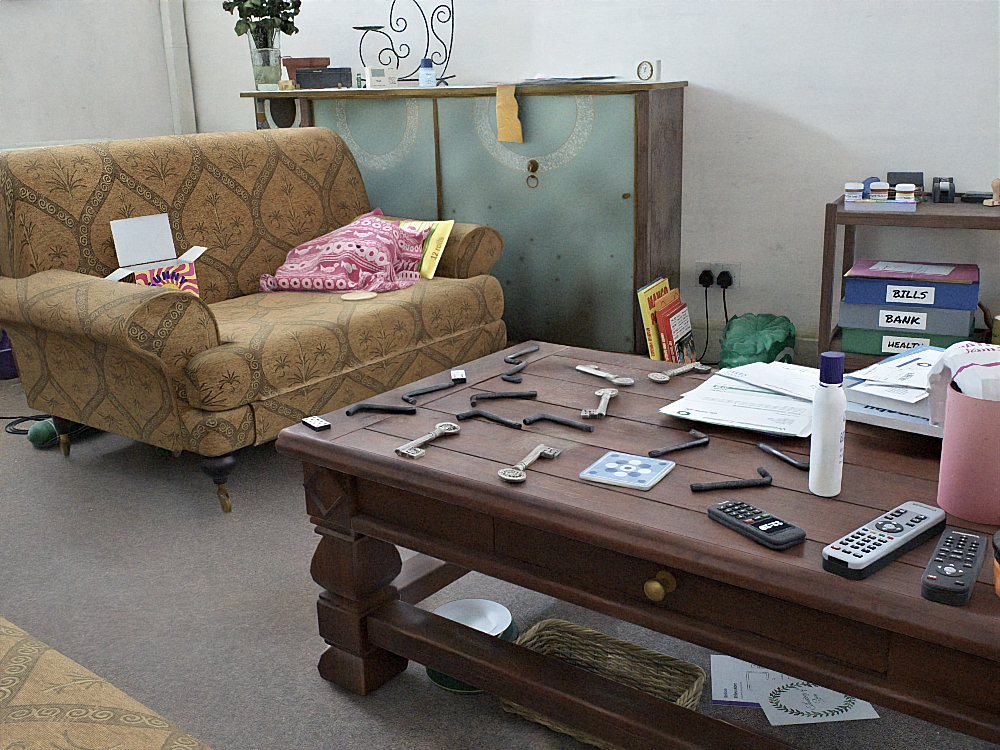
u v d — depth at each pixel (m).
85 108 3.977
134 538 2.326
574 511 1.300
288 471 2.696
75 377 2.574
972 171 3.109
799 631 1.187
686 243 3.542
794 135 3.300
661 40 3.401
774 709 1.638
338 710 1.674
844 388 1.514
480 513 1.453
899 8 3.080
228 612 1.992
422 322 2.829
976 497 1.220
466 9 3.663
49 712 0.980
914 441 1.495
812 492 1.328
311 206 3.242
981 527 1.216
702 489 1.340
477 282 3.043
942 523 1.205
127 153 2.788
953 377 1.251
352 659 1.702
